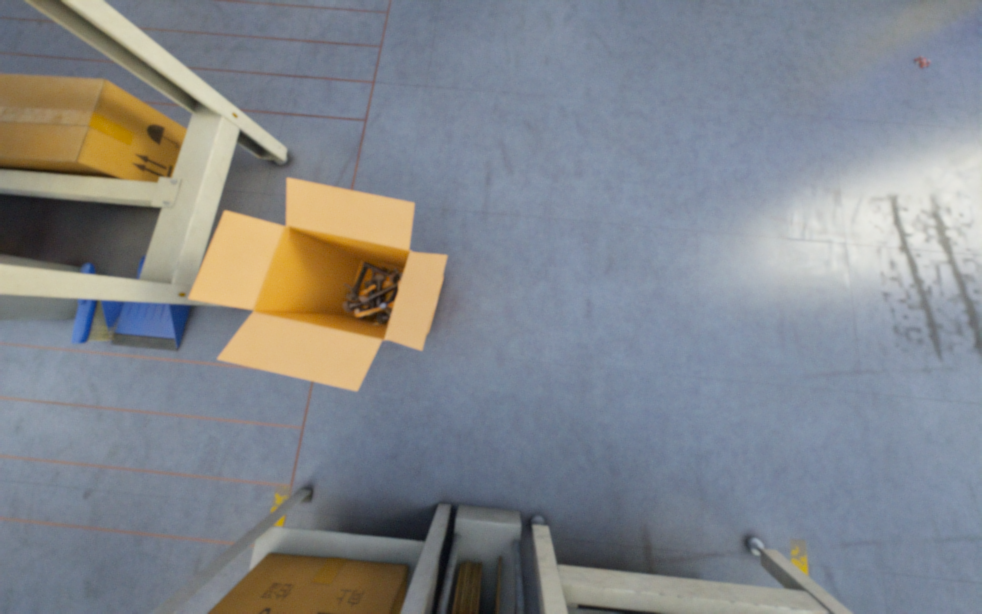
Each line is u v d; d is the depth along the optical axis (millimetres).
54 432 689
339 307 706
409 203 464
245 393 704
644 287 748
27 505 662
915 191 794
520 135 826
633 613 624
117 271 758
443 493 665
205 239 601
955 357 716
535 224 779
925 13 897
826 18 895
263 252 477
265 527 542
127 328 728
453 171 806
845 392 702
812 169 806
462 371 712
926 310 736
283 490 667
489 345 723
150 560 643
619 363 715
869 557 642
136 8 905
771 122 832
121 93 619
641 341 724
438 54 874
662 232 774
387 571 517
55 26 894
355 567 520
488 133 827
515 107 842
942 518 655
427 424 691
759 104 842
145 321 731
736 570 638
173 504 662
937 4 903
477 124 832
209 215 604
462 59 871
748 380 708
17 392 705
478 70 864
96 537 651
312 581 486
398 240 480
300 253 540
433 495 664
